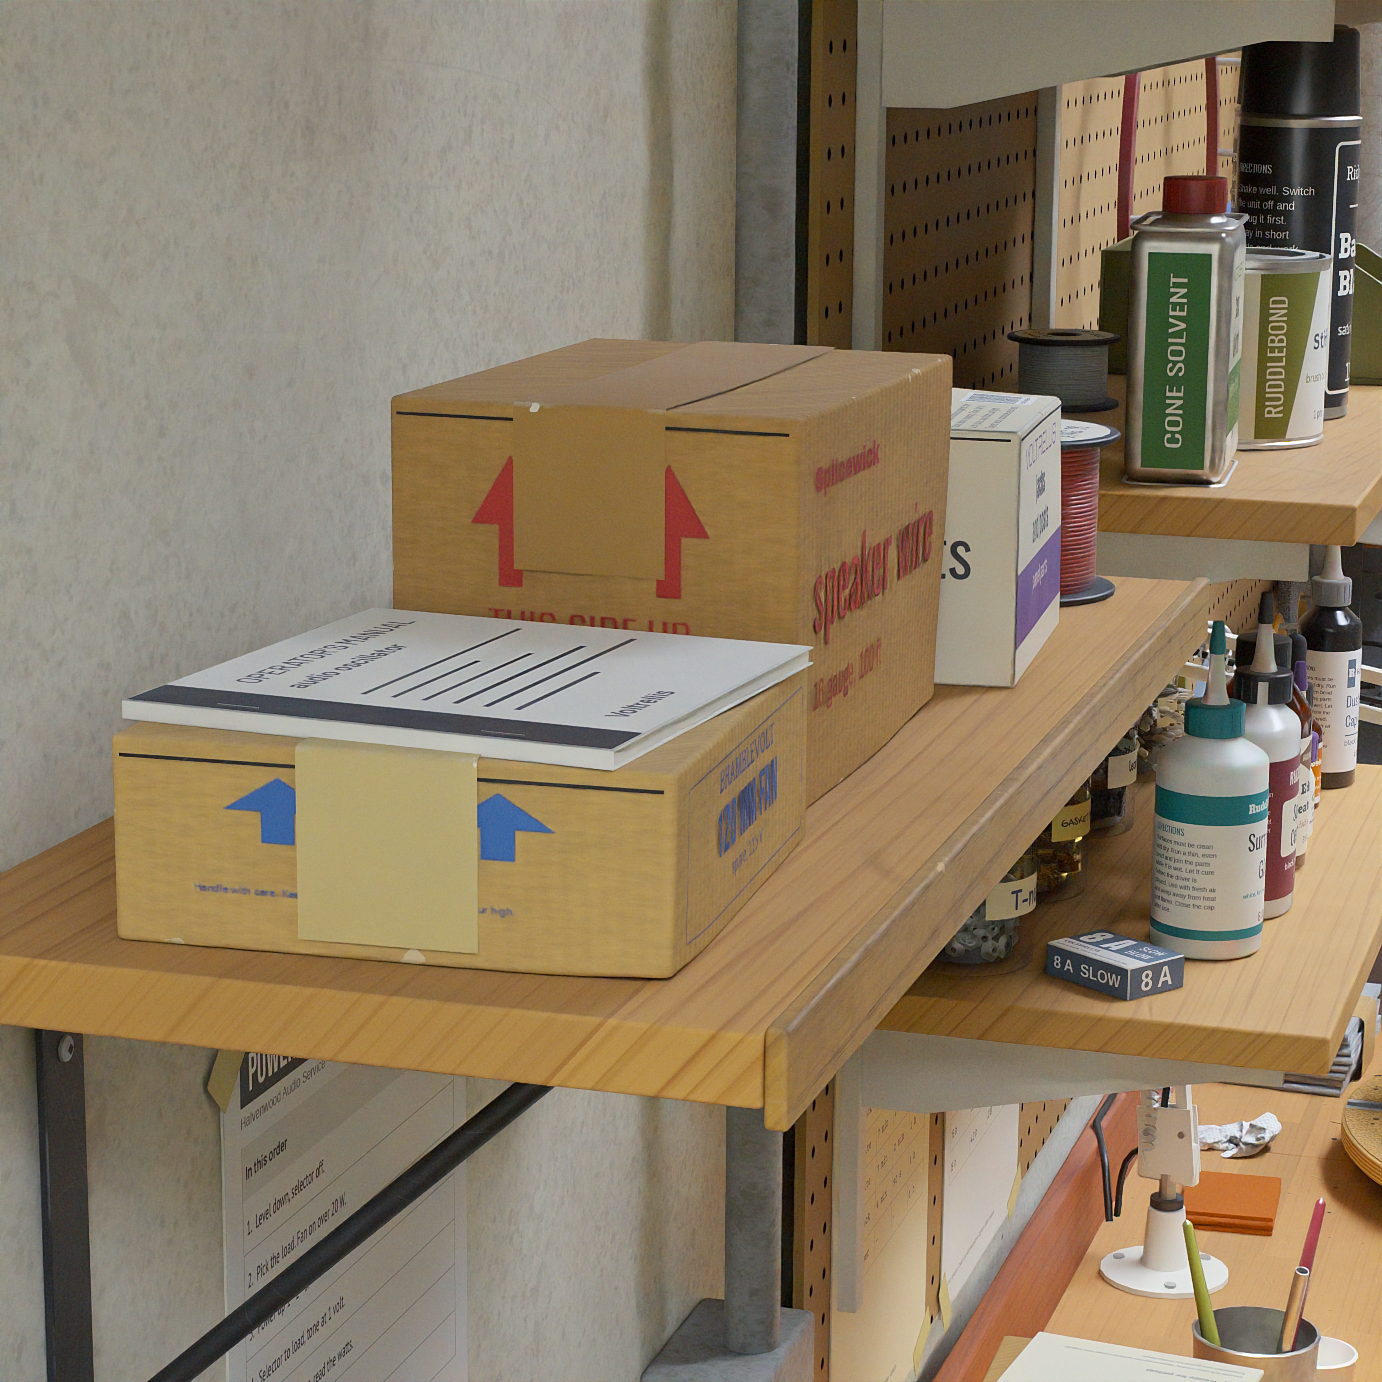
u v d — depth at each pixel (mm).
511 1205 1389
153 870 878
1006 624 1188
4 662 950
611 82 1407
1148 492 1624
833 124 1651
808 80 1692
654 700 892
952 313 1922
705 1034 816
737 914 913
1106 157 2331
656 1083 823
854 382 1071
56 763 984
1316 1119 2727
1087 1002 1700
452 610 1034
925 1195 2012
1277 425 1759
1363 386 2022
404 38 1193
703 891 871
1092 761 1168
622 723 865
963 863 982
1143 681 1257
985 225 1987
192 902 877
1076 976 1727
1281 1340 2036
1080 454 1340
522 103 1309
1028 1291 2237
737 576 1000
